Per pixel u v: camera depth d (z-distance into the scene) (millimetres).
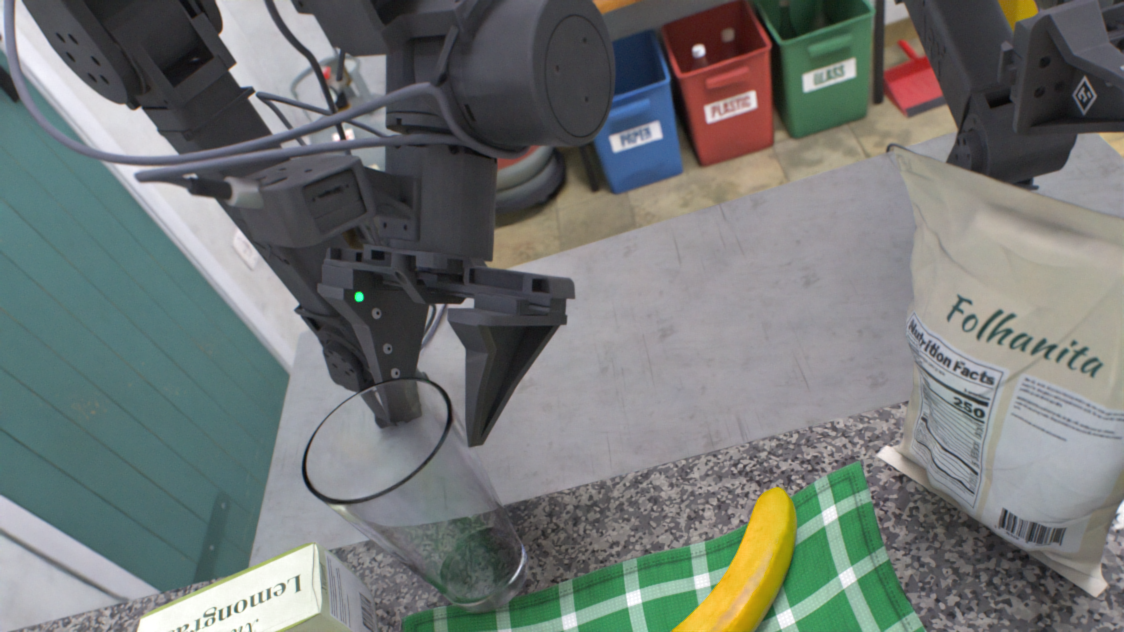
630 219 2269
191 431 1572
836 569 445
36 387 1235
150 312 1542
